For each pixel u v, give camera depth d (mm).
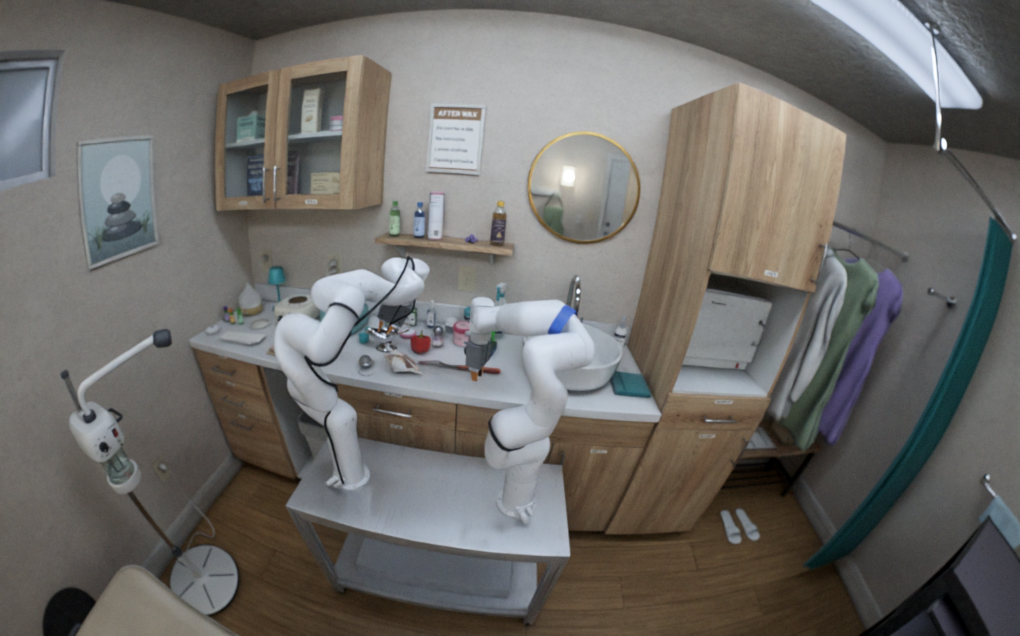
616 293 1603
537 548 847
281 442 1448
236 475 1542
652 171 1372
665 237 1317
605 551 1469
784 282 936
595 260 1551
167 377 1105
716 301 1161
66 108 368
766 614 968
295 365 721
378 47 1225
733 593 1135
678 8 850
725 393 1137
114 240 755
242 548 1149
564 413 1183
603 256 1541
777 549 1321
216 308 1433
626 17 1036
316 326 692
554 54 1209
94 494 593
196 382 1301
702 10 807
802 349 1144
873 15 316
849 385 1230
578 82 1251
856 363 1181
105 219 692
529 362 711
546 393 711
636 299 1606
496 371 1324
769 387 1124
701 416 1159
